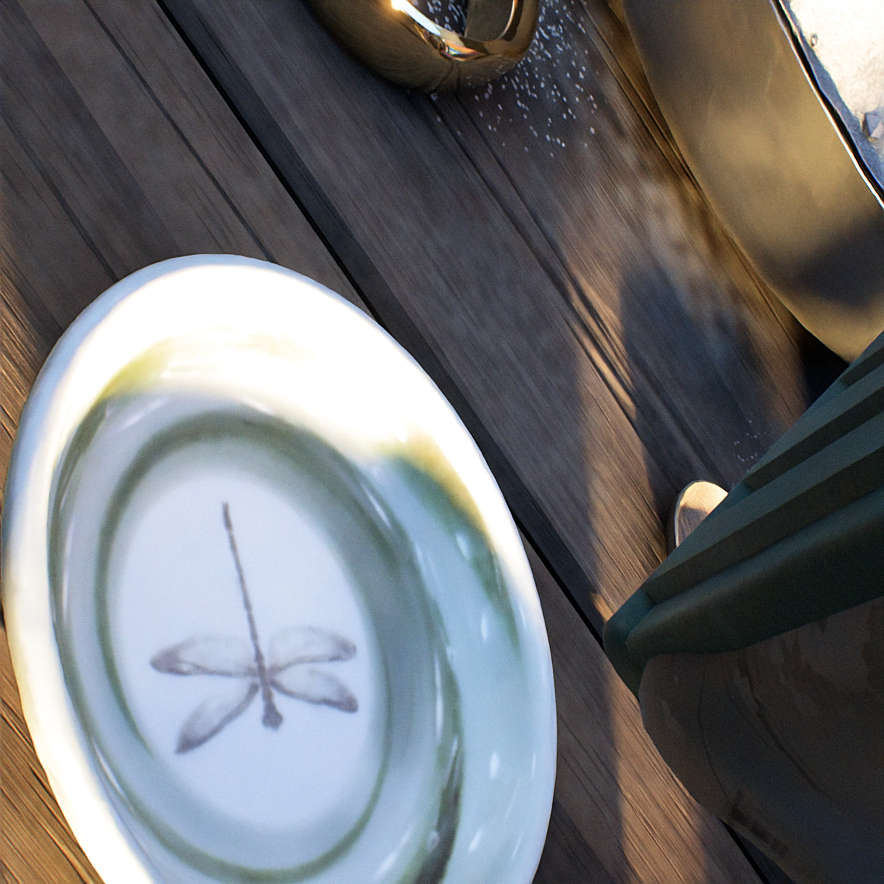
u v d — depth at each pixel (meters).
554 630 0.298
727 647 0.051
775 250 0.370
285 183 0.293
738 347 0.386
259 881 0.217
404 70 0.314
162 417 0.233
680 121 0.371
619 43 0.397
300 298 0.244
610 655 0.062
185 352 0.235
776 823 0.054
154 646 0.220
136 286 0.220
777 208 0.362
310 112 0.300
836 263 0.364
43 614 0.190
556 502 0.312
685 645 0.054
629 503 0.330
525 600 0.257
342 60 0.313
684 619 0.053
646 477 0.338
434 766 0.247
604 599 0.312
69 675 0.205
